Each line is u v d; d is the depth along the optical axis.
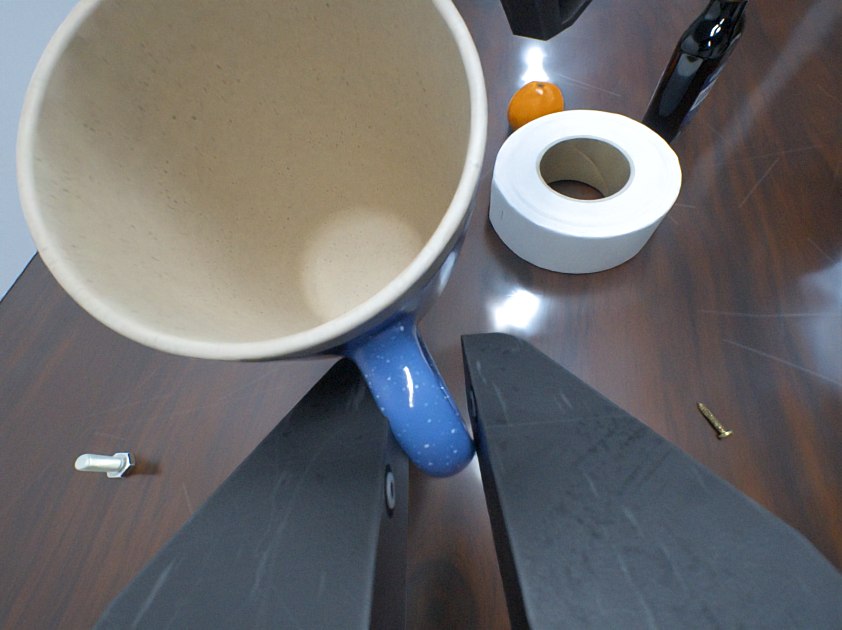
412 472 0.273
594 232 0.285
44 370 0.351
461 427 0.073
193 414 0.314
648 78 0.436
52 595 0.264
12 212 0.400
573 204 0.299
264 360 0.064
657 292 0.314
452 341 0.316
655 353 0.291
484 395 0.071
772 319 0.292
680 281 0.316
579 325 0.309
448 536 0.252
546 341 0.306
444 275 0.079
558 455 0.056
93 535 0.279
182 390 0.325
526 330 0.312
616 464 0.054
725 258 0.321
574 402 0.067
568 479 0.052
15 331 0.377
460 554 0.247
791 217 0.331
